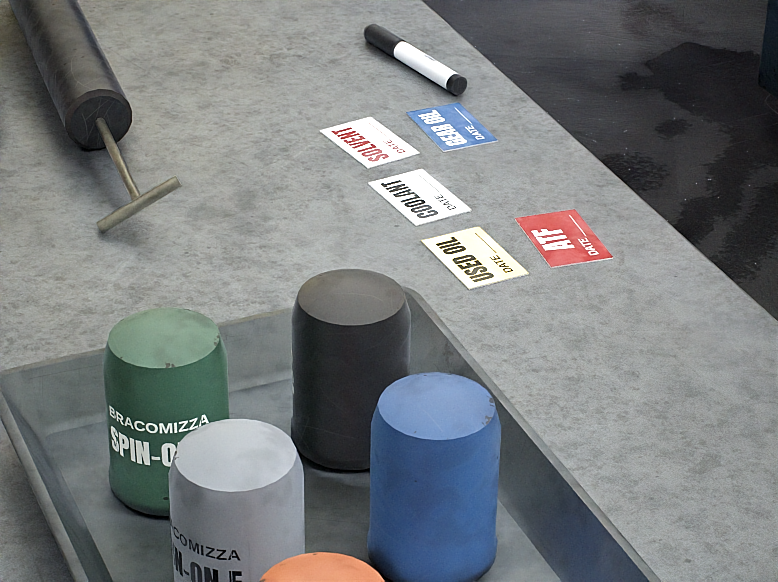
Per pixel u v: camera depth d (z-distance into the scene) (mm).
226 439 1044
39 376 1244
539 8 4022
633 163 3447
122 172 1497
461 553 1104
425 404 1076
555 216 1498
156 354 1121
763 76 3515
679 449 1246
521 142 1605
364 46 1761
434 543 1095
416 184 1539
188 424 1137
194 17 1810
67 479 1205
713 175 3414
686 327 1369
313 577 949
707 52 3850
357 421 1191
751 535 1172
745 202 3332
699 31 3936
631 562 1089
